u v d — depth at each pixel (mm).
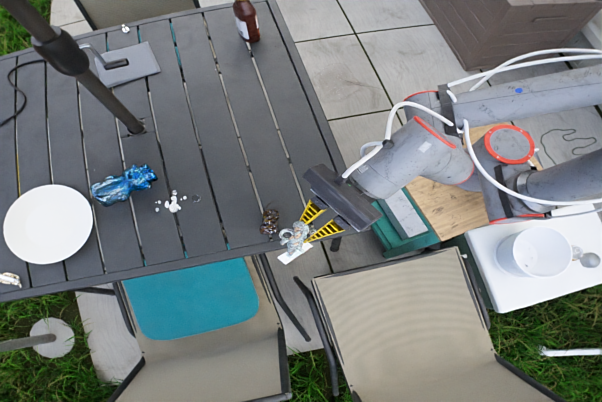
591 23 1725
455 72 1973
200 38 1174
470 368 1086
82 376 1495
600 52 555
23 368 1455
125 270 967
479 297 1189
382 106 1907
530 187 758
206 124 1084
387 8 2100
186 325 1163
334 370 1183
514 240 1172
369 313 1160
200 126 1082
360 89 1934
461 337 1146
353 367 1120
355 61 1984
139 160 1053
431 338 1147
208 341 1197
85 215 990
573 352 1468
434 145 535
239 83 1123
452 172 620
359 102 1912
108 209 1013
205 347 1174
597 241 1333
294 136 1074
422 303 1170
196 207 1015
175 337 1160
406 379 1095
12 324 1593
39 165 1049
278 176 1041
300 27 2051
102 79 1121
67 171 1043
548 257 1260
